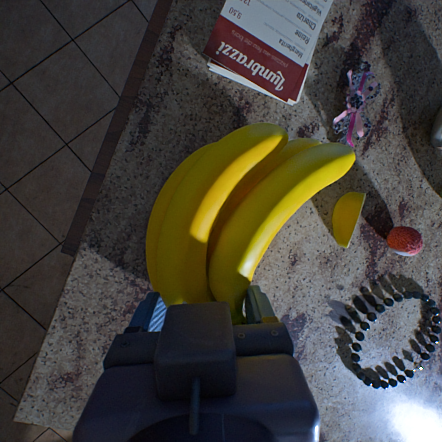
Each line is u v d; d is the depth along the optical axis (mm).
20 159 1036
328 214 299
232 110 268
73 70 1045
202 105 262
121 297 262
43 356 253
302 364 310
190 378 96
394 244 296
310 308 305
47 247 1082
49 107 1040
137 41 1081
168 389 97
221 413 94
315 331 309
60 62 1033
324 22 279
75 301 254
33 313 1094
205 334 104
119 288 261
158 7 273
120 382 108
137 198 257
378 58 295
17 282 1072
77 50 1041
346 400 327
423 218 326
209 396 99
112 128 275
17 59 1005
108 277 258
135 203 257
